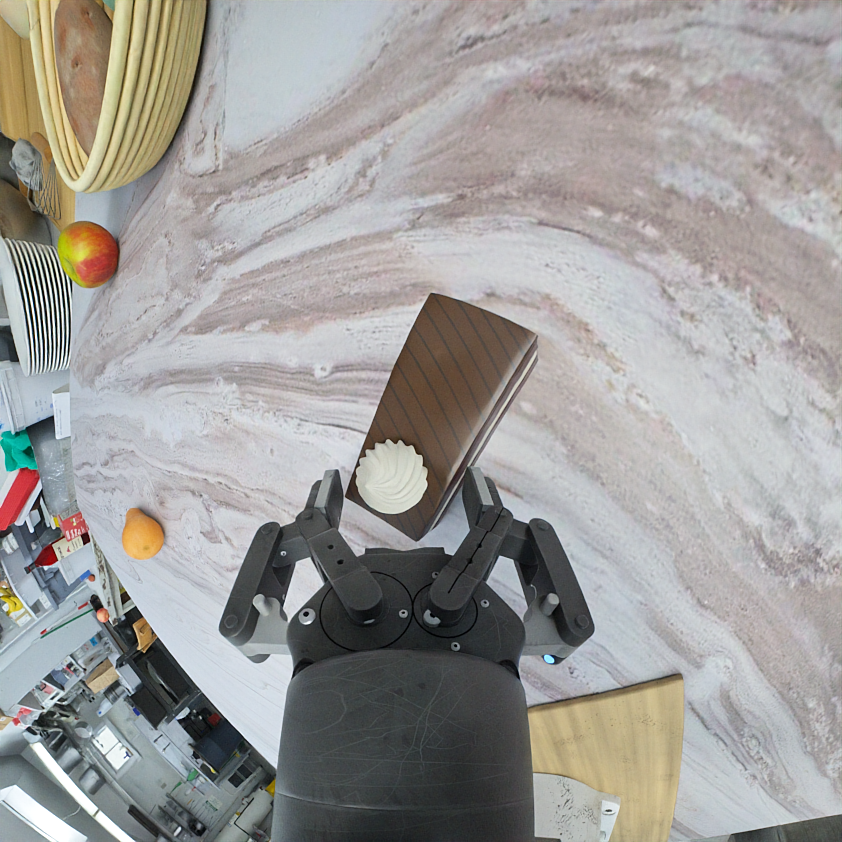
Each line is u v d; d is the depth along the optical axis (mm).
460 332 72
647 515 106
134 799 3594
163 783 4040
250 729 714
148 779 3877
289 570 129
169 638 642
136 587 575
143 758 3921
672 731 154
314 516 115
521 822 50
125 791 3525
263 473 212
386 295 89
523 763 57
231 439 201
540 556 99
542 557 97
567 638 87
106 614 1347
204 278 91
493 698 57
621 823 242
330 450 175
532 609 96
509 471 135
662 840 220
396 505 125
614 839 266
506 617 88
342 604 95
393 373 96
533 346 66
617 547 126
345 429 160
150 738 4083
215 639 471
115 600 1390
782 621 70
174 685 2175
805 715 69
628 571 129
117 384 199
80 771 3052
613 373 71
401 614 91
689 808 184
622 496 109
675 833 213
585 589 151
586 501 122
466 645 86
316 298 99
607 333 58
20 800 1629
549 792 242
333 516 130
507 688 61
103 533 519
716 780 150
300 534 118
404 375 95
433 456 116
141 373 178
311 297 99
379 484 115
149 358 161
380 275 79
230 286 97
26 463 319
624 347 59
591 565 141
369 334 110
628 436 88
